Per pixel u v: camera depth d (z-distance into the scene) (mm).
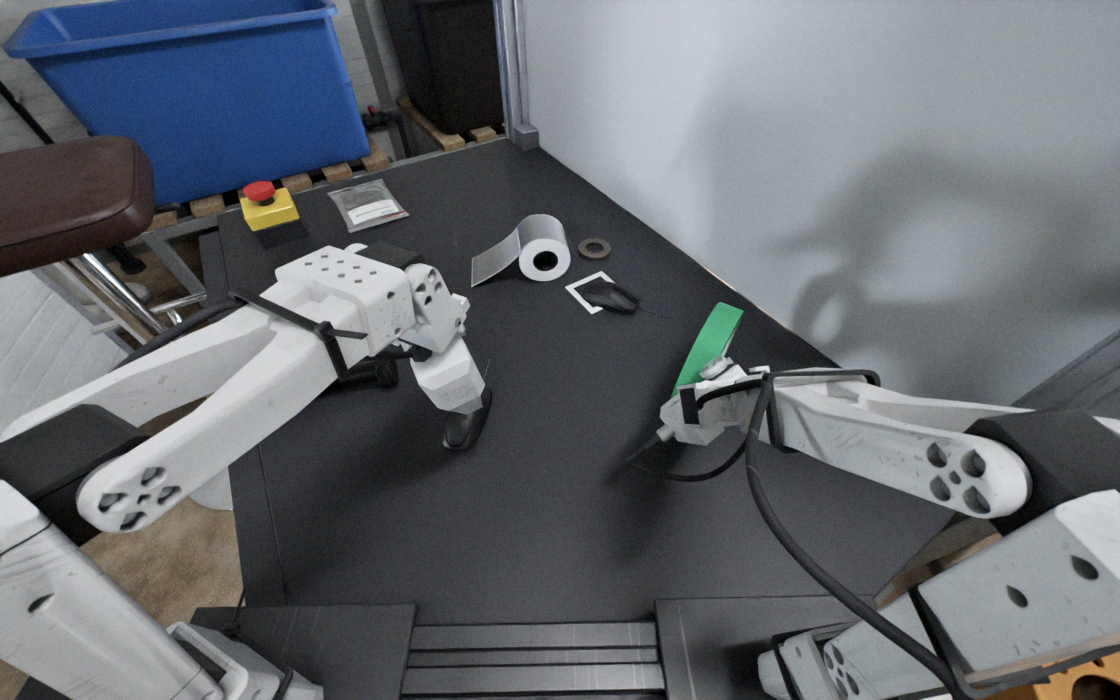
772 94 444
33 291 1193
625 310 562
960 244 362
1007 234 334
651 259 645
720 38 467
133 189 702
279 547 380
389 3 1624
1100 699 879
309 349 169
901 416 177
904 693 155
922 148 357
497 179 810
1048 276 324
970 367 393
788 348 527
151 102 1220
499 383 496
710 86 502
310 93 1403
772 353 522
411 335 250
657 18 525
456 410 312
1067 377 309
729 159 520
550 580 361
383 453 439
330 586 359
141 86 1189
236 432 148
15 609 108
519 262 593
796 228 483
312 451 441
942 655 126
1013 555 109
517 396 484
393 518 396
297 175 1540
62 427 131
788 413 201
